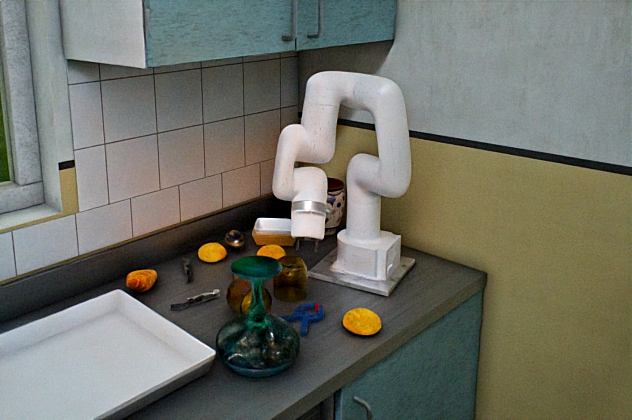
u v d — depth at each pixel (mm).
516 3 1320
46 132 1371
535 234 1370
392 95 1265
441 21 1459
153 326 1236
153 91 1490
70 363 1136
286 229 1704
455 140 1480
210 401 1025
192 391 1052
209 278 1472
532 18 1300
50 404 1022
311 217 1321
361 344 1179
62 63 1324
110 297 1328
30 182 1410
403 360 1259
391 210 1658
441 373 1388
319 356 1144
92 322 1278
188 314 1308
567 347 1356
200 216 1657
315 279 1452
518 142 1366
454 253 1533
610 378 1298
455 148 1484
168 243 1572
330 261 1518
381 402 1223
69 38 1277
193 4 1105
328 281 1441
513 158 1379
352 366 1121
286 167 1326
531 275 1392
